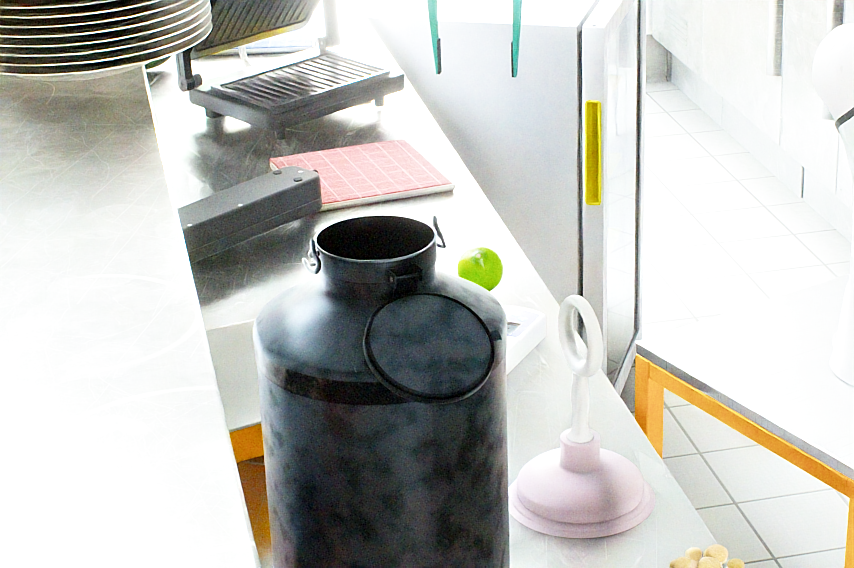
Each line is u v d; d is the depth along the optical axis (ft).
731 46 16.611
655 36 18.749
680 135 17.577
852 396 6.722
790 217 15.602
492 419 4.800
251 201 7.563
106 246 4.371
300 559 4.876
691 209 15.832
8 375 3.752
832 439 6.432
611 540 5.455
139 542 3.147
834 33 6.660
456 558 4.834
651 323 13.764
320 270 4.736
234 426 5.659
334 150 8.552
